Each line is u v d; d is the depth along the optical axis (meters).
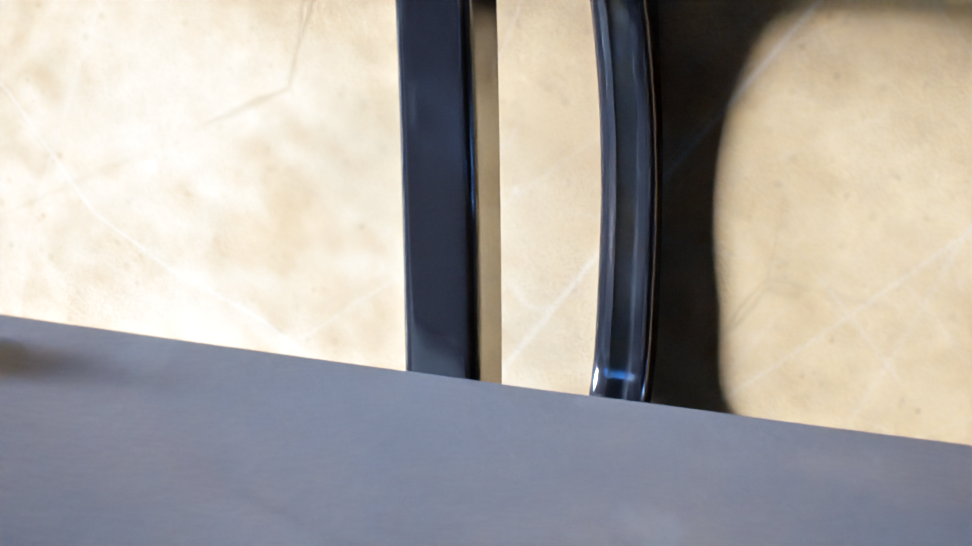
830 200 0.168
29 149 0.188
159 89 0.183
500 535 0.079
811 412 0.171
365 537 0.077
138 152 0.185
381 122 0.177
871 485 0.091
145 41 0.182
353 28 0.177
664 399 0.175
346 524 0.078
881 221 0.167
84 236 0.188
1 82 0.187
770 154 0.168
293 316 0.183
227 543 0.075
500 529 0.080
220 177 0.183
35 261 0.190
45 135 0.187
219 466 0.082
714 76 0.168
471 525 0.080
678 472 0.089
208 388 0.091
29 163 0.188
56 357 0.093
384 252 0.180
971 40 0.162
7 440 0.081
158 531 0.075
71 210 0.188
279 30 0.179
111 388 0.090
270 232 0.182
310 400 0.092
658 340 0.174
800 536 0.083
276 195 0.181
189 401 0.089
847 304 0.169
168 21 0.181
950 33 0.162
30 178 0.188
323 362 0.098
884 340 0.168
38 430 0.083
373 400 0.093
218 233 0.184
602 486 0.086
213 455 0.083
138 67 0.183
